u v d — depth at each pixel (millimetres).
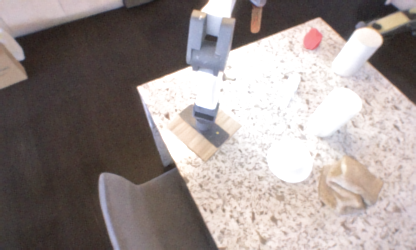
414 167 884
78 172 1771
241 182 842
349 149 910
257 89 1027
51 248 1540
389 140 932
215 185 835
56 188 1713
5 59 1923
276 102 999
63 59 2256
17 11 2134
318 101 1007
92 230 1595
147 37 2415
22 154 1822
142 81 2165
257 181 845
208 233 995
